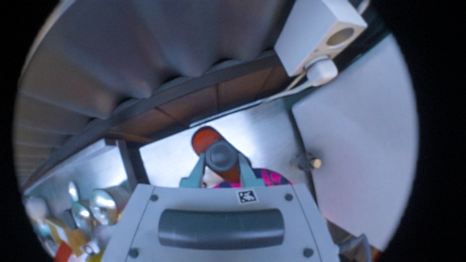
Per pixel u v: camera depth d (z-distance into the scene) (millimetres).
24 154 123
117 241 69
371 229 123
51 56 67
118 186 312
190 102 308
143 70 165
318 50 121
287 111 375
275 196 106
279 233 70
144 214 92
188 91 253
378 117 113
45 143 165
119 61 124
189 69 194
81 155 282
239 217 79
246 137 373
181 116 378
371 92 115
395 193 81
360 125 152
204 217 80
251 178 139
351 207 192
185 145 376
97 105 177
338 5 70
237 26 147
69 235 289
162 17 98
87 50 84
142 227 82
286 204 98
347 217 204
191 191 114
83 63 101
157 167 374
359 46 218
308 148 329
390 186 95
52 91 94
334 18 72
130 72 149
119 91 191
